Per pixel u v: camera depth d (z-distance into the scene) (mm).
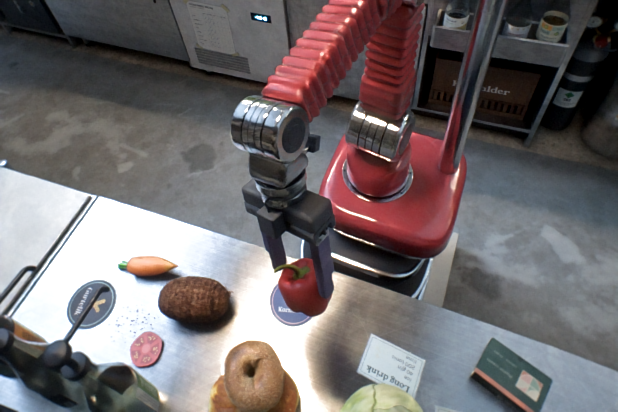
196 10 2342
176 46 2614
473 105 1045
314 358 945
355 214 1197
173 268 1057
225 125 2513
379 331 965
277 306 1011
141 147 2472
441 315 974
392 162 1094
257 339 976
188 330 1000
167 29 2534
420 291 1314
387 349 941
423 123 2407
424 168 1259
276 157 583
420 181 1235
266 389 829
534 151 2249
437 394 892
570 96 2128
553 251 1948
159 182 2324
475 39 913
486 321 1806
